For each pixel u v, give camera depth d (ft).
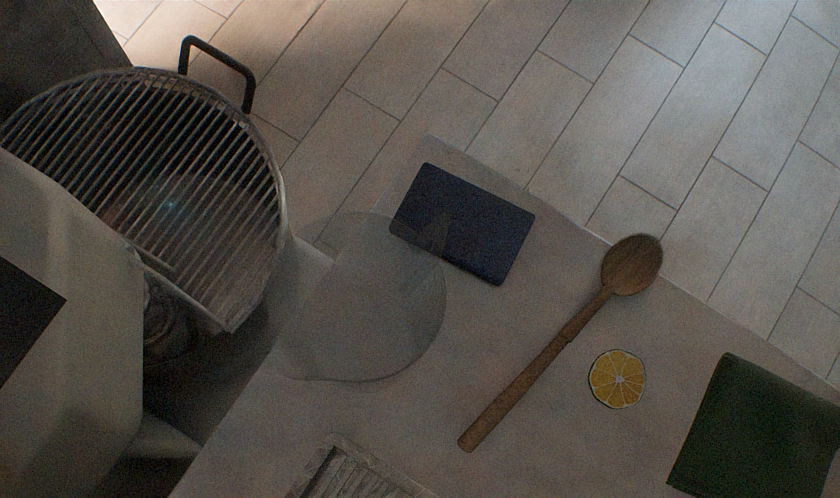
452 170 1.848
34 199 1.470
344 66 5.010
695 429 1.751
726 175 5.004
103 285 1.675
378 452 1.727
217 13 5.043
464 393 1.759
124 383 1.788
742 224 4.950
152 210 2.957
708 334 1.808
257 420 1.727
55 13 2.681
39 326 1.427
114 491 2.113
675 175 4.986
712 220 4.945
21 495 1.476
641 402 1.773
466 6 5.126
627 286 1.801
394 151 4.925
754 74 5.147
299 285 3.064
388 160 4.913
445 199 1.780
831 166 5.058
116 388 1.732
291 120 4.930
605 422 1.762
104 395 1.653
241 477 1.705
